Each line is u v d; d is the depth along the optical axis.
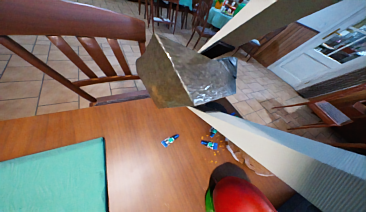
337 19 1.525
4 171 0.155
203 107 0.081
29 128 0.198
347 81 1.579
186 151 0.246
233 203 0.151
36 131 0.198
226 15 1.557
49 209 0.146
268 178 0.258
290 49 2.058
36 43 1.175
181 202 0.191
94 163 0.187
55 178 0.164
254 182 0.244
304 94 2.047
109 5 2.364
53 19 0.248
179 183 0.207
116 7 2.399
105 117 0.246
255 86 1.857
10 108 0.757
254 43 2.014
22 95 0.827
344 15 1.469
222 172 0.239
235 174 0.244
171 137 0.257
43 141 0.192
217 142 0.281
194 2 3.688
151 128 0.258
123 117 0.257
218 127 0.053
